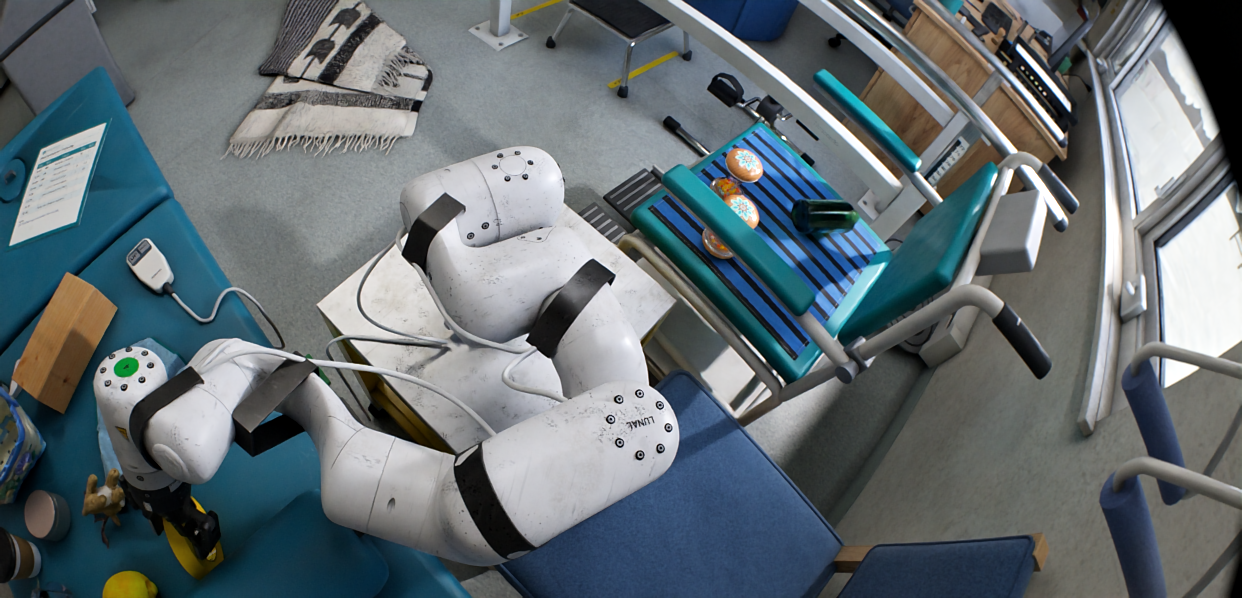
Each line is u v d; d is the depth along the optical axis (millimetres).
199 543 590
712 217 753
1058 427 606
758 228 988
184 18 1894
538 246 543
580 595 812
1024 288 1079
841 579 996
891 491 1106
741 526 854
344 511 437
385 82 1714
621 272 893
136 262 828
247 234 1529
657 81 1801
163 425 407
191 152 1628
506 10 1718
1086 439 505
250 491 746
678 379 938
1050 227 1086
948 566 549
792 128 1783
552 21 1884
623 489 413
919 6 1118
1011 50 950
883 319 678
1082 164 997
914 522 900
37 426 749
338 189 1586
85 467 736
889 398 1465
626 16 1599
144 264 827
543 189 577
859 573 728
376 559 627
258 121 1647
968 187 667
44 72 1258
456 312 539
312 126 1628
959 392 1121
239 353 459
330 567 587
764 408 1000
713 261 957
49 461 733
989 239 550
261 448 487
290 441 772
